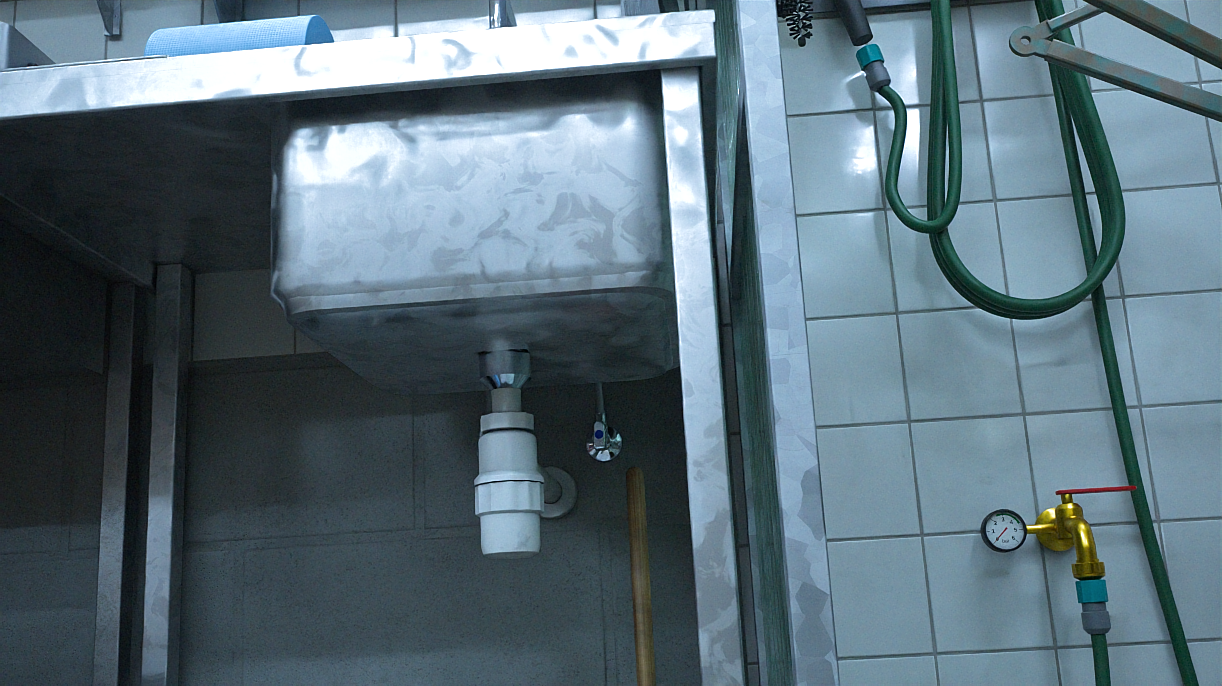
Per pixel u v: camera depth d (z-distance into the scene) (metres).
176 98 1.123
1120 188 1.559
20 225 1.448
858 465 1.595
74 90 1.134
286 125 1.164
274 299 1.155
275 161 1.169
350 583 1.615
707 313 1.051
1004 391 1.602
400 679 1.580
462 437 1.649
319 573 1.622
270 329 1.709
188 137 1.277
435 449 1.648
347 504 1.641
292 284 1.124
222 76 1.124
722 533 1.006
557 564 1.598
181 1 1.845
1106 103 1.683
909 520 1.573
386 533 1.629
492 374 1.267
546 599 1.589
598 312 1.145
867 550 1.569
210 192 1.430
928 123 1.699
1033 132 1.682
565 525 1.611
